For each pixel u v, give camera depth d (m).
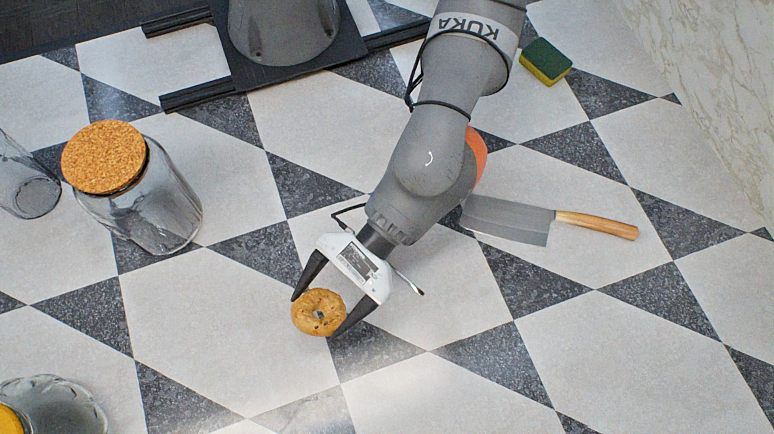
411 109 0.792
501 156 1.120
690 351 0.968
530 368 0.960
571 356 0.967
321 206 1.081
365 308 0.841
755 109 0.992
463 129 0.761
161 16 1.228
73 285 1.024
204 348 0.978
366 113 1.162
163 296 1.014
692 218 1.065
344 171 1.110
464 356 0.968
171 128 1.152
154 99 1.180
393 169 0.784
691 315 0.993
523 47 1.224
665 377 0.952
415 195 0.785
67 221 1.073
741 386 0.945
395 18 1.259
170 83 1.195
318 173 1.109
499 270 1.028
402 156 0.771
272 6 1.053
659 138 1.133
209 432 0.924
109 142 0.844
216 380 0.956
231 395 0.947
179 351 0.976
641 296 1.007
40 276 1.031
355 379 0.955
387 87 1.187
